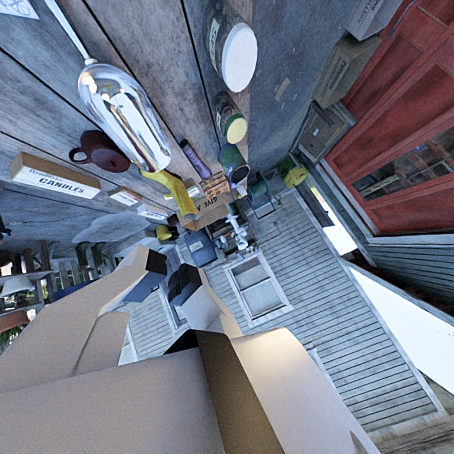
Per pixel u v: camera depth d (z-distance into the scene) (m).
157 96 0.273
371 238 1.865
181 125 0.348
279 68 0.955
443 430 1.895
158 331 2.947
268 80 0.995
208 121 0.373
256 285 2.706
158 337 2.932
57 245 1.590
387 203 1.579
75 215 1.304
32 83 0.195
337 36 0.942
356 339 2.272
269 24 0.728
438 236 1.221
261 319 2.558
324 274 2.486
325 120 1.354
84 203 1.226
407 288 1.700
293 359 0.055
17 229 1.147
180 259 3.043
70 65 0.196
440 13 0.821
